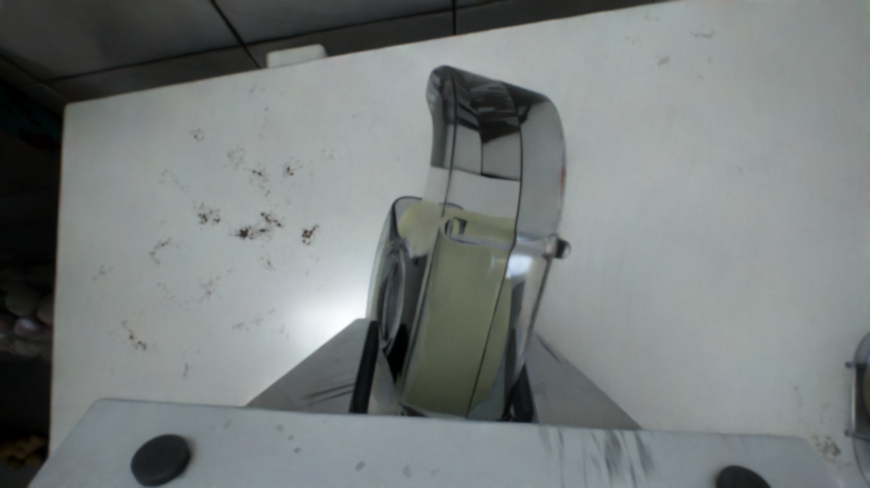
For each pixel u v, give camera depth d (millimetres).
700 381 282
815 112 316
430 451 58
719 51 331
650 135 320
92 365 307
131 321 312
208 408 62
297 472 55
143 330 310
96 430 58
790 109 318
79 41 396
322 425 60
